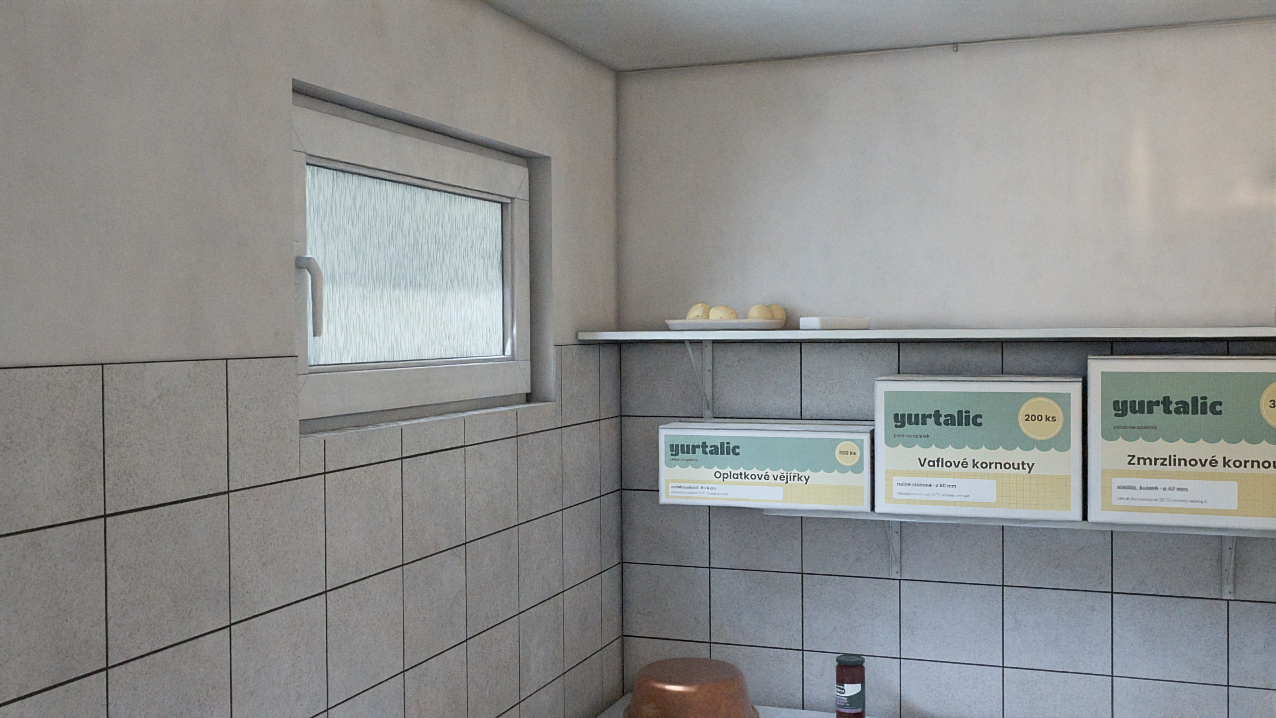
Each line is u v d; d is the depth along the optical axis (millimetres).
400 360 2504
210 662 1851
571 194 3134
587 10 2763
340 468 2168
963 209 3119
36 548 1548
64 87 1598
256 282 1961
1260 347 2893
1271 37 2877
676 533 3389
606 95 3358
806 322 3057
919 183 3155
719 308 3142
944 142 3132
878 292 3195
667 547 3399
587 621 3215
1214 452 2657
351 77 2211
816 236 3247
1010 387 2795
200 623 1830
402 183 2512
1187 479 2676
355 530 2211
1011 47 3072
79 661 1614
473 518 2628
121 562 1682
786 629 3290
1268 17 2879
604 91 3344
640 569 3427
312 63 2101
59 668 1583
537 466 2928
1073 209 3031
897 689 3194
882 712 3209
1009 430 2798
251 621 1940
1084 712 3041
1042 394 2772
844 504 2929
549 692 2992
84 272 1629
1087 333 2738
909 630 3181
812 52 3206
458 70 2581
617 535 3416
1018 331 2787
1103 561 3019
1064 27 2960
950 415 2842
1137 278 2985
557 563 3037
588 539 3221
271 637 1987
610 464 3367
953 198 3127
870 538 3210
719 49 3162
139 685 1714
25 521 1533
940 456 2852
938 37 3051
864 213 3203
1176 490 2684
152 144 1746
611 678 3373
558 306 3058
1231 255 2915
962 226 3121
